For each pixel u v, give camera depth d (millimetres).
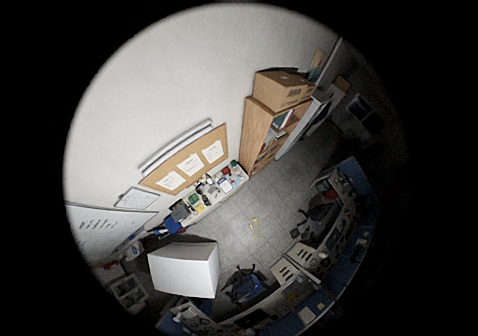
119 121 260
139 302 785
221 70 398
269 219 2084
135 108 282
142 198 739
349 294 1109
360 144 2648
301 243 1737
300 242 1913
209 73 380
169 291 784
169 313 679
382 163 2036
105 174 337
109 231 579
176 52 208
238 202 2178
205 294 836
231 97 613
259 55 398
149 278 1380
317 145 2843
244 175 1594
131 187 565
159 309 1037
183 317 712
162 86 298
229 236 1940
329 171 2067
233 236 1944
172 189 1031
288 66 568
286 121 948
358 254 867
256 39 289
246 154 1349
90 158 217
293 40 331
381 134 1671
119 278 954
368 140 2307
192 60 276
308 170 2513
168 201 1190
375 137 1963
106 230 533
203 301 1258
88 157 204
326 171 2150
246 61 409
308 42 355
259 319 756
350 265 847
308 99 771
